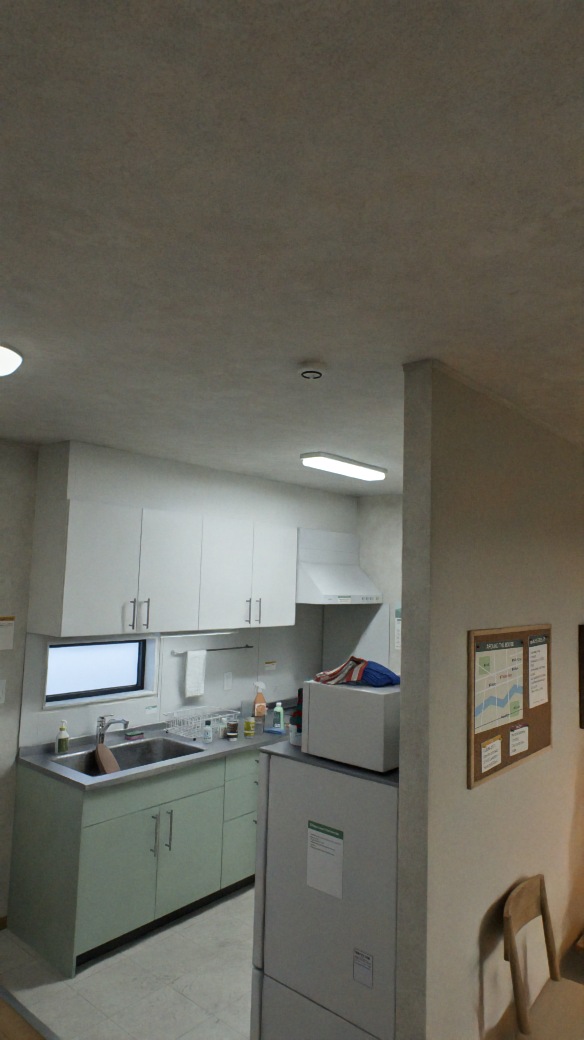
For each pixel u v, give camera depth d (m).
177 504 3.886
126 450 3.611
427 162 1.073
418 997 1.842
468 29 0.814
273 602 4.449
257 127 1.002
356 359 2.030
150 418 2.865
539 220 1.233
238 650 4.656
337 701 2.210
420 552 1.971
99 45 0.855
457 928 1.980
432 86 0.909
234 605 4.167
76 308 1.703
